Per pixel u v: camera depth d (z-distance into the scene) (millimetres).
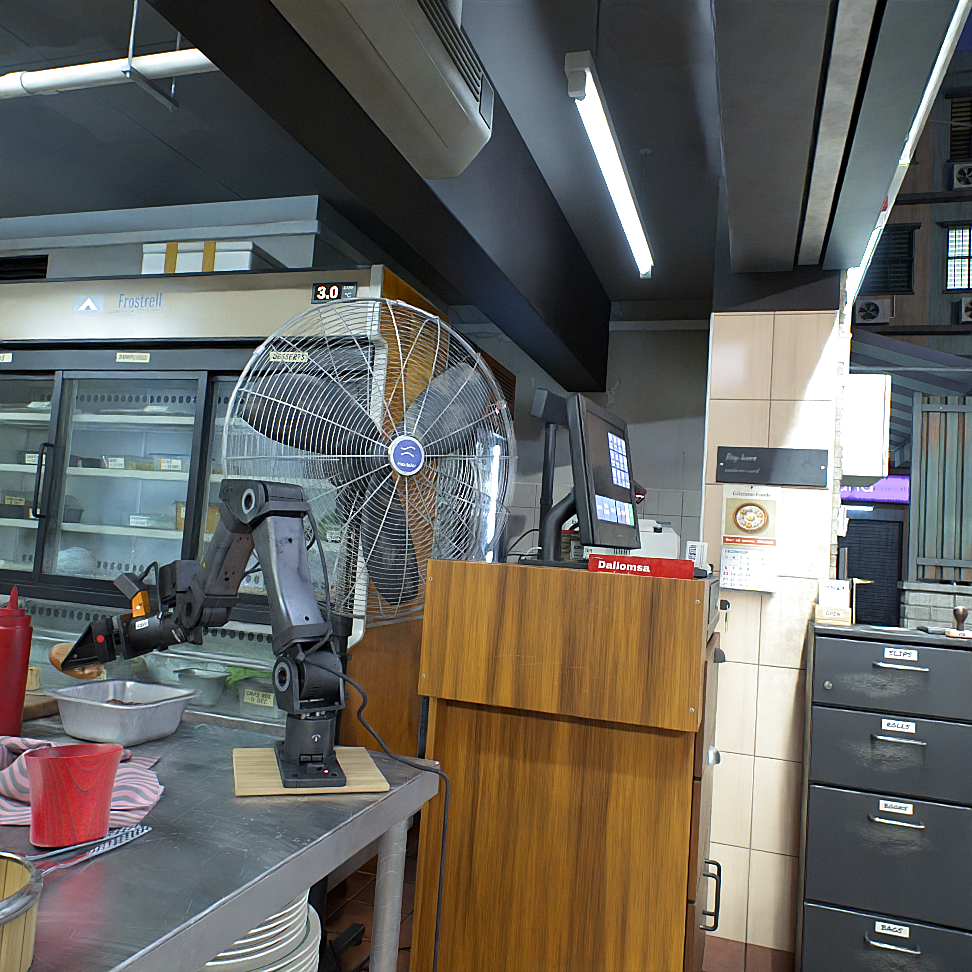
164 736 1181
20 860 592
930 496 4527
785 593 2290
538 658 1604
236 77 1608
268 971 984
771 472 2318
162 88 2651
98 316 2887
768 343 2368
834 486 2278
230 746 1166
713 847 2284
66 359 2980
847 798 1960
